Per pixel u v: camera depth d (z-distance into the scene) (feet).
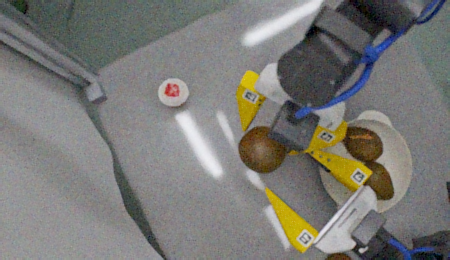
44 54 1.752
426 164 2.352
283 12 2.540
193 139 2.402
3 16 1.267
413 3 0.738
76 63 2.029
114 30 5.071
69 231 1.434
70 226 1.462
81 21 5.106
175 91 2.309
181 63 2.487
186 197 2.342
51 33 5.086
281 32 2.515
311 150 1.477
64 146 1.678
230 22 2.531
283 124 1.083
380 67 2.467
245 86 1.321
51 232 1.282
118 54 5.010
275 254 2.275
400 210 2.305
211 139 2.401
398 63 2.470
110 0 5.152
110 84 2.471
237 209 2.326
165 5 5.120
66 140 1.746
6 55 1.504
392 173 2.307
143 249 2.140
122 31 5.066
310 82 0.884
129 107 2.443
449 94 4.858
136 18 5.095
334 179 2.334
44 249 1.179
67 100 2.144
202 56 2.493
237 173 2.363
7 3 1.341
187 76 2.472
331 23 0.758
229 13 2.543
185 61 2.489
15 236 1.037
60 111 1.937
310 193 2.335
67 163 1.654
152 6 5.121
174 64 2.487
